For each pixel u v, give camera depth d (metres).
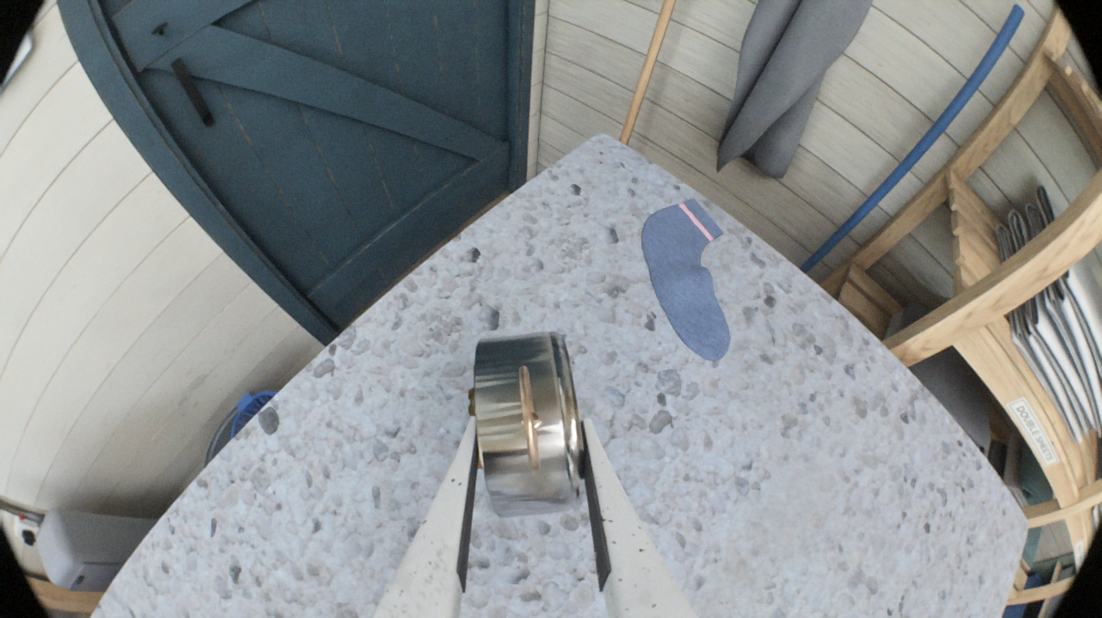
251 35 0.435
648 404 0.325
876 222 0.689
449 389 0.318
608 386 0.330
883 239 0.672
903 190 0.595
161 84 0.354
